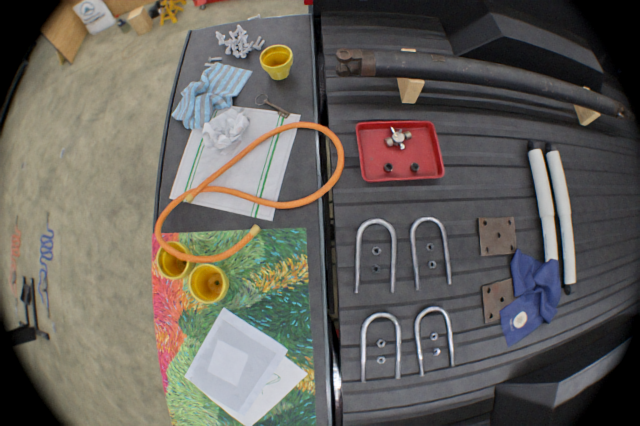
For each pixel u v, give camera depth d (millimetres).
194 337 800
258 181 891
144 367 1595
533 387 649
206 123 870
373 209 870
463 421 730
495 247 831
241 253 850
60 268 1730
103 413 1488
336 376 926
